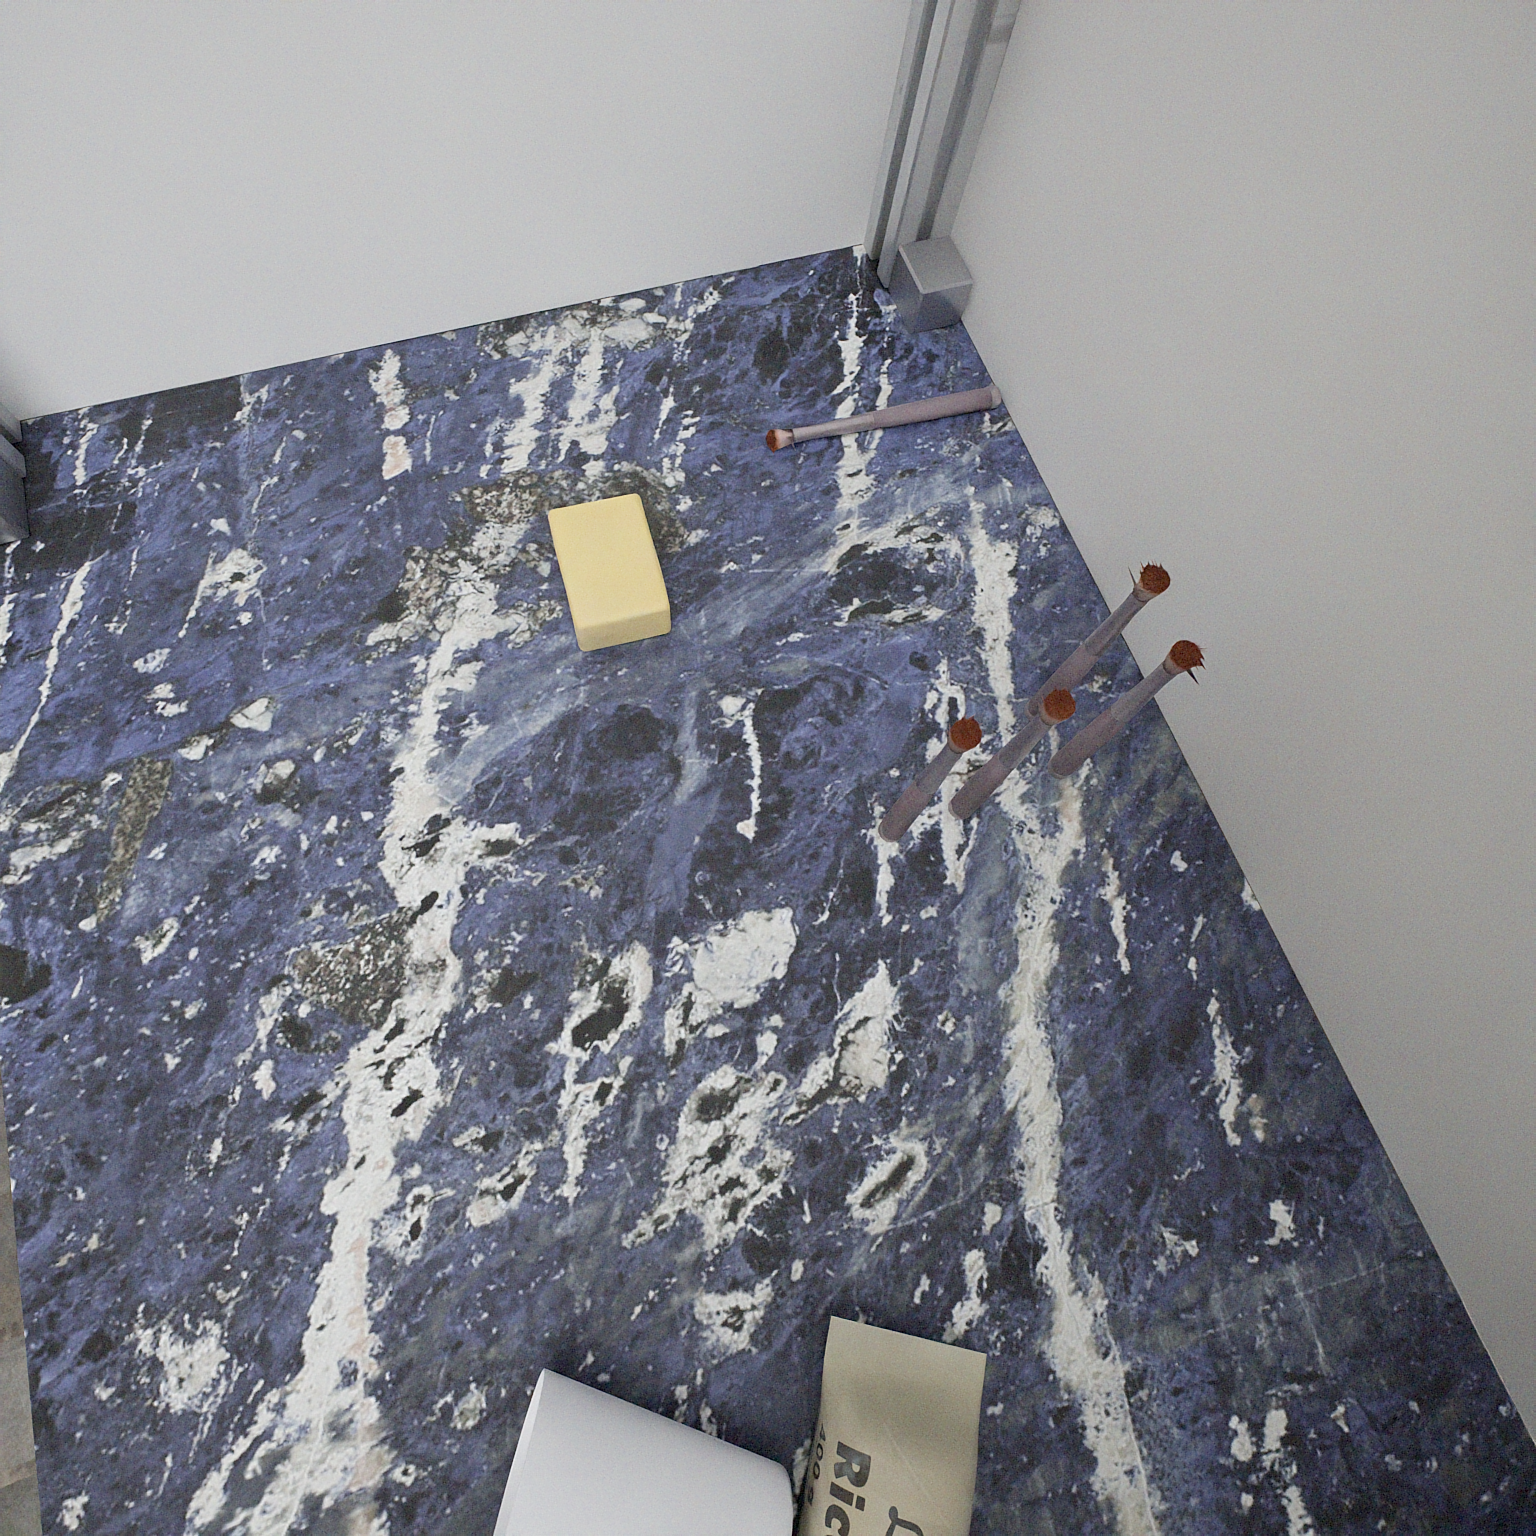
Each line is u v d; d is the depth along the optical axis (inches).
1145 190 17.11
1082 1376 16.79
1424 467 13.51
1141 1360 16.94
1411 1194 18.12
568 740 20.02
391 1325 16.25
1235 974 19.43
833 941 19.02
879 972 18.89
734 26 18.93
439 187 19.90
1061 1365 16.82
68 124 16.57
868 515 22.47
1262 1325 17.28
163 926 18.15
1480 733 13.89
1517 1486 16.74
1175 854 20.20
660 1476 14.01
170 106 16.85
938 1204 17.55
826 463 22.88
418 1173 17.06
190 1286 16.22
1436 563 13.77
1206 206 15.88
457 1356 16.17
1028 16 18.75
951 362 24.21
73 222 18.08
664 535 21.87
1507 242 11.60
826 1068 18.20
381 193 19.60
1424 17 11.75
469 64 17.90
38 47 15.43
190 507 21.18
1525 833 13.67
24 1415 38.77
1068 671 18.75
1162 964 19.38
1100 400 20.12
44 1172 16.62
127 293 19.71
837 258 25.10
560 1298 16.58
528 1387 16.10
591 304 23.96
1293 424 15.48
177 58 16.23
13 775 18.89
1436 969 15.95
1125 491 20.21
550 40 18.00
